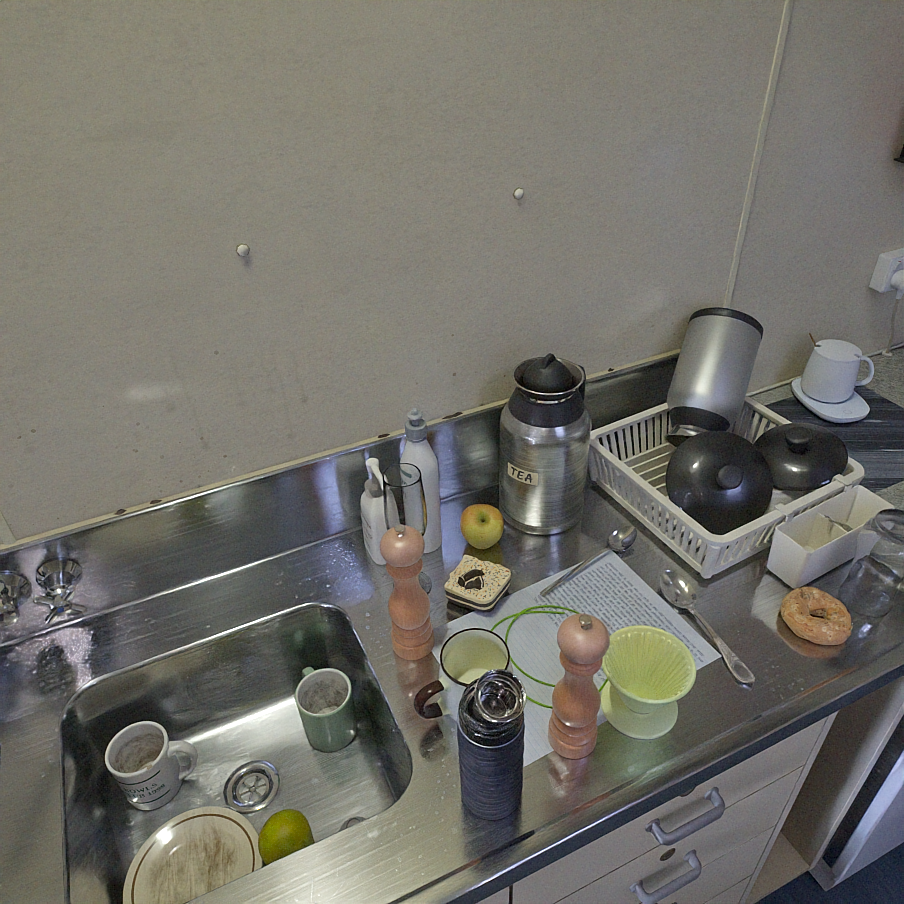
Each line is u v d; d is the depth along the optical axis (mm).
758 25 1039
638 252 1169
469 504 1253
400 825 819
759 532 1080
